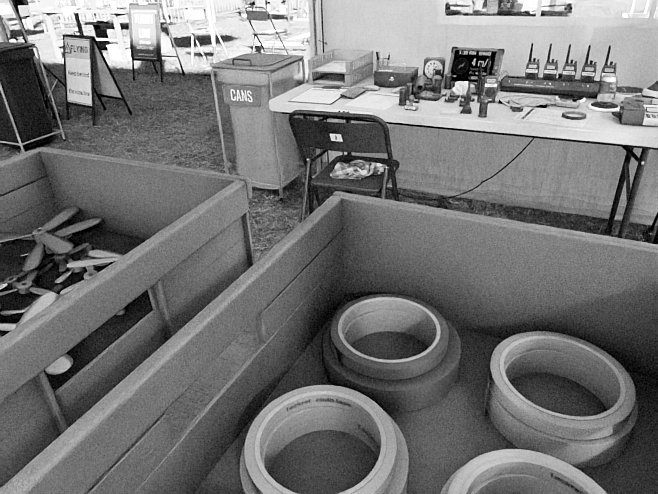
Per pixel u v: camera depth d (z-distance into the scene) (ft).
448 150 10.232
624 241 1.218
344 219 1.533
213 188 1.702
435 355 1.266
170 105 17.942
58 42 26.911
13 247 1.899
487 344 1.465
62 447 0.765
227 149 13.666
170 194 1.800
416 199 10.510
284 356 1.362
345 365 1.304
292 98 8.336
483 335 1.499
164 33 27.476
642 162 6.606
